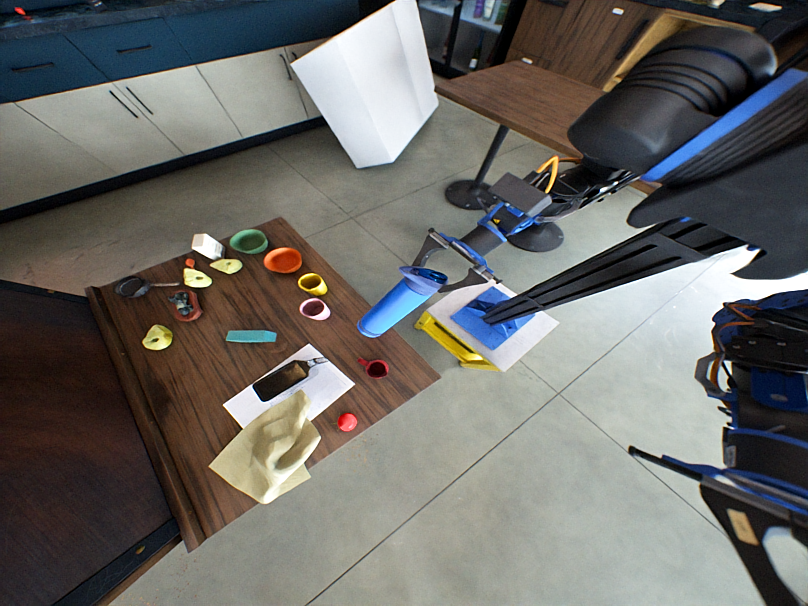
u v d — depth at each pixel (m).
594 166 0.326
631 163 0.240
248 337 0.654
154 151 1.662
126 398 0.625
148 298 0.783
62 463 0.442
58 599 0.338
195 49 1.365
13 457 0.401
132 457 0.538
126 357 0.688
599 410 1.104
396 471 0.990
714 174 0.200
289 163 1.945
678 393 1.141
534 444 1.039
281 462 0.566
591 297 1.383
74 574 0.364
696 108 0.193
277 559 0.866
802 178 0.169
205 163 1.937
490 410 1.101
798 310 0.272
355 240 1.570
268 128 1.921
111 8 1.147
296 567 0.857
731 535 0.179
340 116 1.529
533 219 0.342
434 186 1.826
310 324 0.745
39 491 0.396
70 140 1.411
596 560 0.871
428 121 2.260
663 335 1.278
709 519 0.927
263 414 0.625
